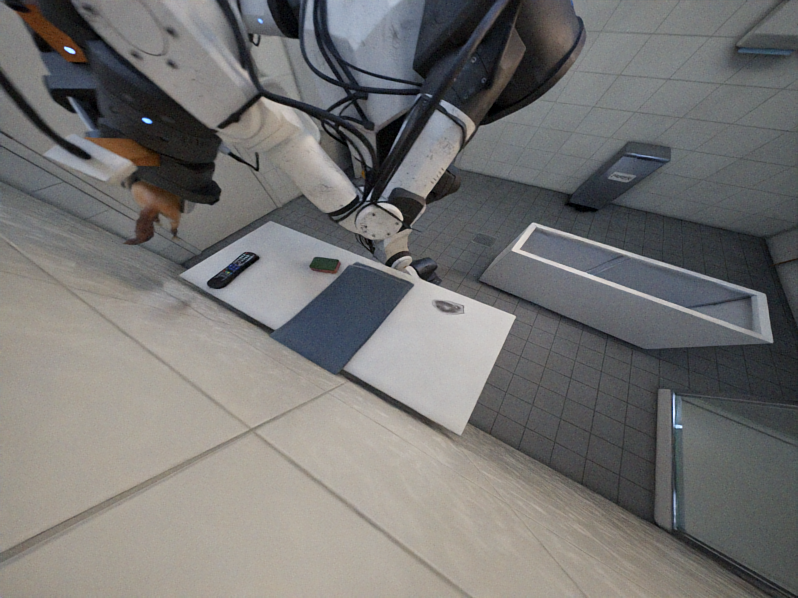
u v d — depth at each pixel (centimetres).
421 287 68.1
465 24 17.9
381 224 31.3
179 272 102.4
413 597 9.0
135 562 6.0
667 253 173.3
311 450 15.6
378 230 32.2
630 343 130.1
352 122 36.3
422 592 9.4
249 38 44.9
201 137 21.1
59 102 29.0
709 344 101.7
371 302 62.9
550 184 223.3
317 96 160.2
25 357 10.8
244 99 16.3
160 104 17.4
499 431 104.9
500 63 19.2
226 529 8.0
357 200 30.7
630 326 118.4
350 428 23.3
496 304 146.6
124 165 18.7
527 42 19.5
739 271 162.0
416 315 62.4
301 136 21.9
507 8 17.1
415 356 55.5
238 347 31.5
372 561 9.7
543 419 107.7
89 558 5.7
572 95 161.5
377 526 11.8
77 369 11.8
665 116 150.0
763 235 181.5
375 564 9.6
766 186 156.9
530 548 17.9
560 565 17.7
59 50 26.5
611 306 113.3
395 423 34.9
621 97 151.6
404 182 28.6
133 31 13.0
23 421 8.0
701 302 118.2
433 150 25.6
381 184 22.3
